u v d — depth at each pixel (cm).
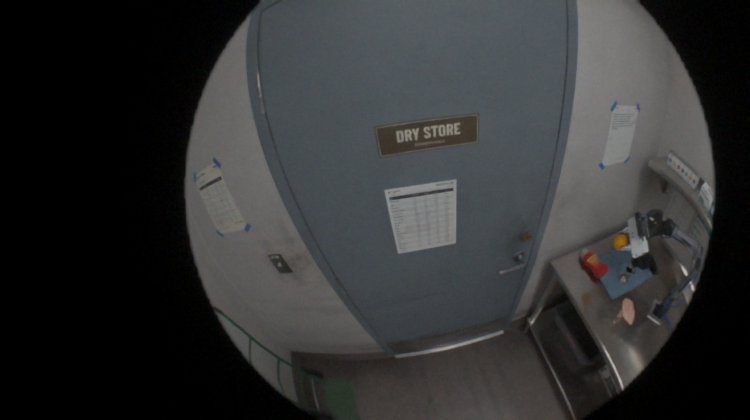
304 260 75.1
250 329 83.8
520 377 125.6
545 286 135.1
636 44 58.0
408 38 46.9
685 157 75.1
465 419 99.2
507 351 145.9
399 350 139.5
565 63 58.7
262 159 51.8
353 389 115.2
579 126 73.5
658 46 58.8
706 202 48.7
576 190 91.2
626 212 118.5
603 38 55.8
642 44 58.1
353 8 38.9
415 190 70.3
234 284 72.6
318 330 106.0
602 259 104.6
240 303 81.1
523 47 53.9
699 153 61.6
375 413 99.2
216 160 44.7
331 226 69.5
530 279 122.5
